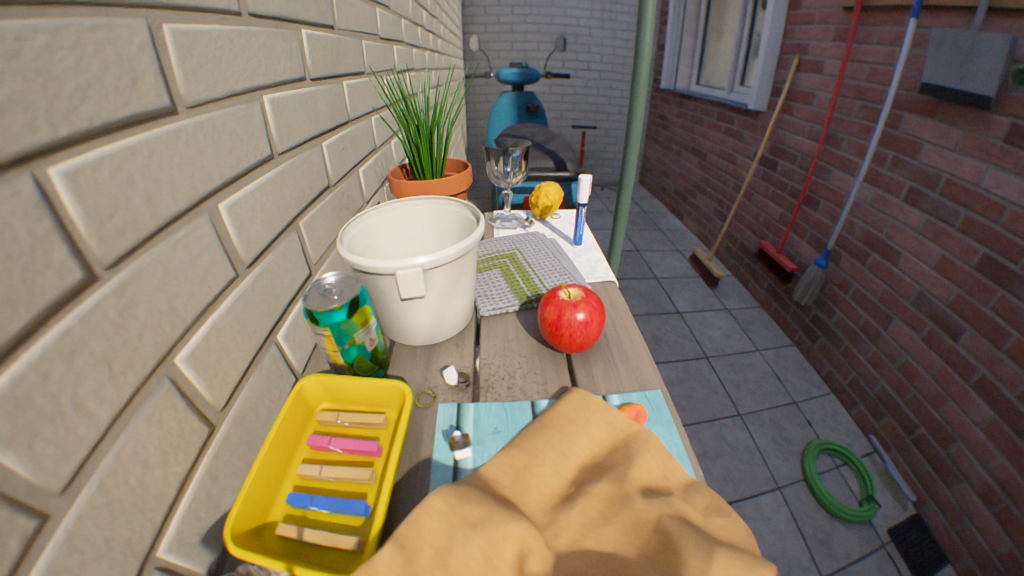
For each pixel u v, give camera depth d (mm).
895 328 829
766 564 133
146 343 155
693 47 2123
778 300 1472
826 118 1013
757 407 1096
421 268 302
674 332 1465
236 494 214
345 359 298
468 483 230
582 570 177
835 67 954
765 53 1245
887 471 745
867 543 613
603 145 3007
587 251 559
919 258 735
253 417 257
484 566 175
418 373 353
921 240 724
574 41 2454
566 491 243
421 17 936
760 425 1030
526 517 209
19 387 74
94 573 85
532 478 252
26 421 75
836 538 655
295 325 346
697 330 1470
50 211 94
